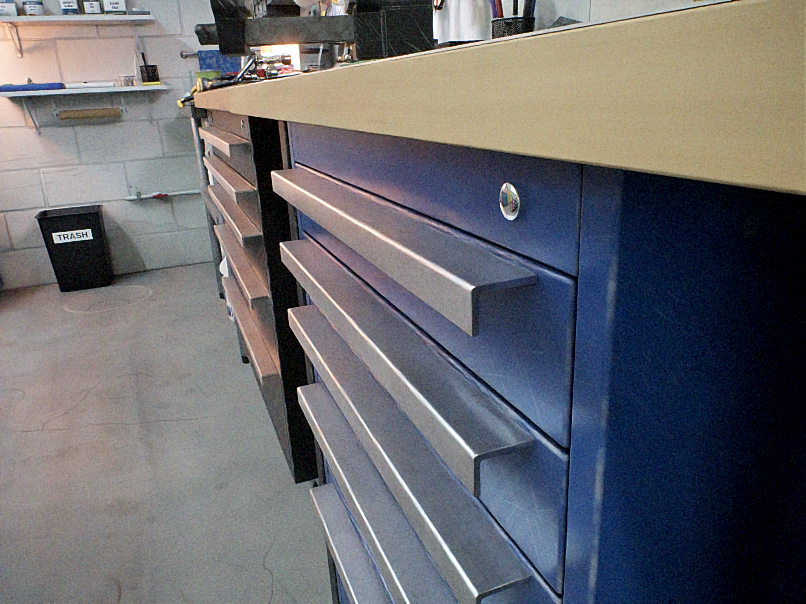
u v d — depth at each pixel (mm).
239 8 873
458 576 339
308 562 1251
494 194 300
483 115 237
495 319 321
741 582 320
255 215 1171
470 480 300
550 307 270
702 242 240
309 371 890
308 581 1202
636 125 163
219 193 1678
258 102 733
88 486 1539
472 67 239
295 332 734
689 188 229
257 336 1453
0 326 2709
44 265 3278
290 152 754
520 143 216
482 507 382
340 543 746
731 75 134
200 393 1994
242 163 1227
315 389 792
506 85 218
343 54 1897
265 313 1285
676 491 279
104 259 3171
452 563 346
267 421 1800
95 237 3115
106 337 2515
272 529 1352
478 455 293
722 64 135
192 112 1855
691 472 278
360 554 727
